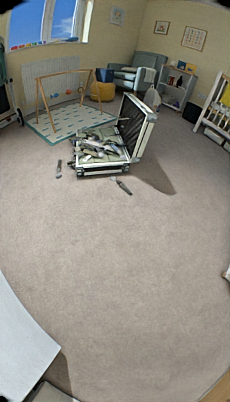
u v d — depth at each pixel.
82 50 1.022
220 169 1.122
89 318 0.439
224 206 0.865
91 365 0.303
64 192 0.745
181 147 1.181
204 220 0.771
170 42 1.033
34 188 0.731
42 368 0.133
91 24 0.668
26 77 0.844
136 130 0.726
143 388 0.223
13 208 0.643
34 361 0.141
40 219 0.640
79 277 0.530
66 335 0.376
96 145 0.794
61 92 1.347
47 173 0.802
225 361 0.258
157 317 0.467
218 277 0.582
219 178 1.036
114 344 0.382
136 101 0.658
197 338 0.395
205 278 0.578
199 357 0.321
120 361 0.331
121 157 0.805
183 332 0.421
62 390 0.164
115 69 1.527
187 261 0.623
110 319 0.448
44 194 0.720
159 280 0.563
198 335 0.404
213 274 0.591
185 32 0.731
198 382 0.198
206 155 1.205
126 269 0.577
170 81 1.485
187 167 1.022
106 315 0.456
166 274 0.581
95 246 0.615
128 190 0.801
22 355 0.133
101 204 0.736
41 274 0.504
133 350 0.369
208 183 0.966
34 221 0.629
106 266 0.573
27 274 0.488
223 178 1.052
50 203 0.696
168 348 0.374
